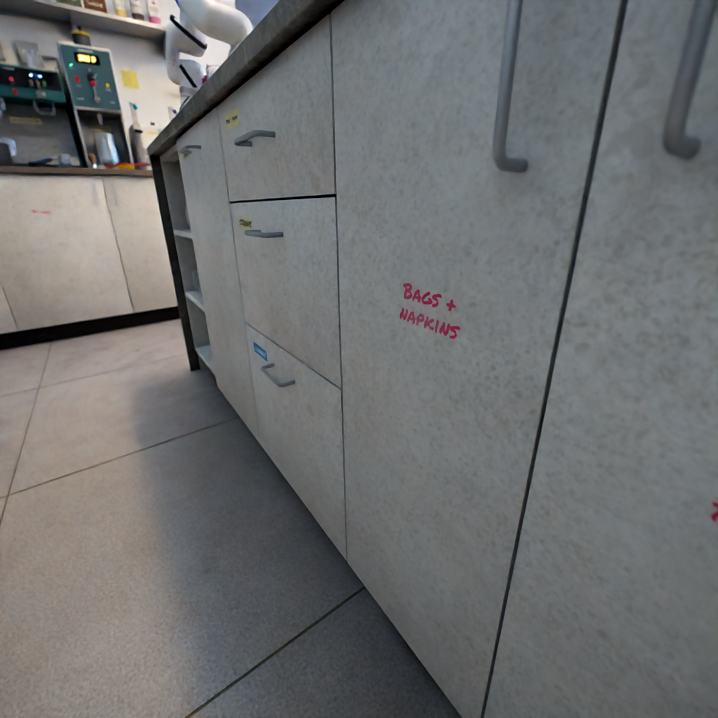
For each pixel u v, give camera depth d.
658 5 0.183
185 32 1.196
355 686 0.593
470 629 0.417
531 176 0.252
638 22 0.190
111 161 2.291
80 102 2.118
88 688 0.599
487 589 0.379
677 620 0.236
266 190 0.621
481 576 0.382
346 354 0.516
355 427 0.540
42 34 2.230
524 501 0.319
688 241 0.192
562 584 0.302
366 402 0.499
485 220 0.289
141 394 1.552
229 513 0.935
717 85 0.172
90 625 0.690
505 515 0.337
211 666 0.624
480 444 0.344
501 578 0.359
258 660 0.630
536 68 0.235
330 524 0.709
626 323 0.224
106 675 0.615
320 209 0.490
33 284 2.053
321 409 0.627
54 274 2.094
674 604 0.235
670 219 0.196
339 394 0.560
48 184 1.973
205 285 1.166
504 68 0.219
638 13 0.189
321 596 0.731
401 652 0.636
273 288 0.690
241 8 4.611
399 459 0.462
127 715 0.566
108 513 0.945
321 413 0.631
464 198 0.300
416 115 0.323
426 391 0.391
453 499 0.393
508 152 0.262
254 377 0.927
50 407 1.467
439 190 0.319
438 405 0.380
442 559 0.432
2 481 1.067
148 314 2.499
